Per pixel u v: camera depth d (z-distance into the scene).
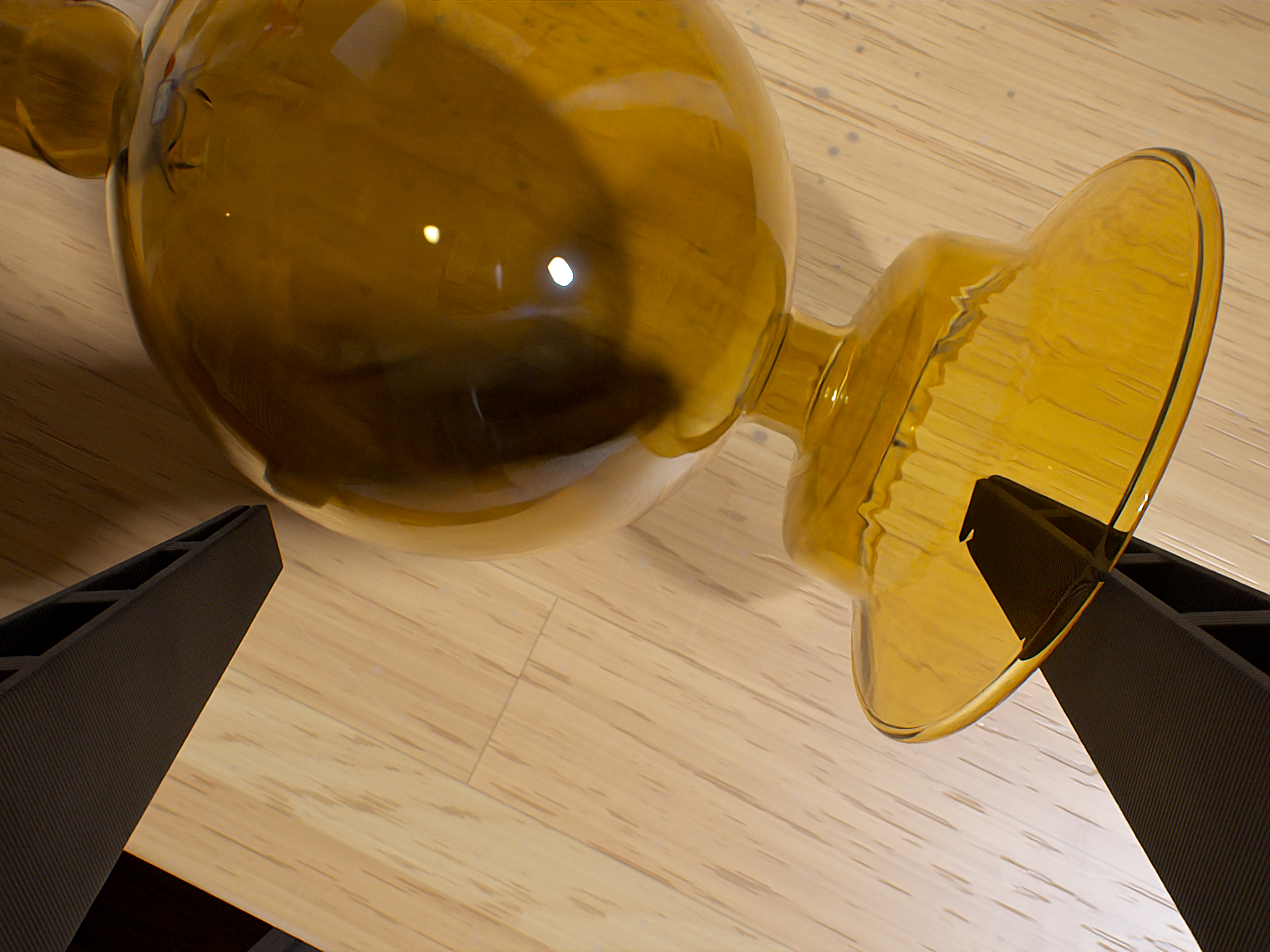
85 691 0.072
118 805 0.076
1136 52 0.180
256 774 0.157
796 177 0.175
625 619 0.161
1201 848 0.067
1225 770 0.063
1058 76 0.179
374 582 0.162
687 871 0.155
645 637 0.161
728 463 0.166
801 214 0.174
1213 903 0.065
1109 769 0.079
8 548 0.163
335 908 0.153
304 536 0.163
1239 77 0.179
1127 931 0.154
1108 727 0.079
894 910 0.154
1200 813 0.066
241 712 0.158
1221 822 0.064
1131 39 0.180
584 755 0.158
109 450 0.166
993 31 0.180
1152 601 0.073
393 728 0.158
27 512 0.164
